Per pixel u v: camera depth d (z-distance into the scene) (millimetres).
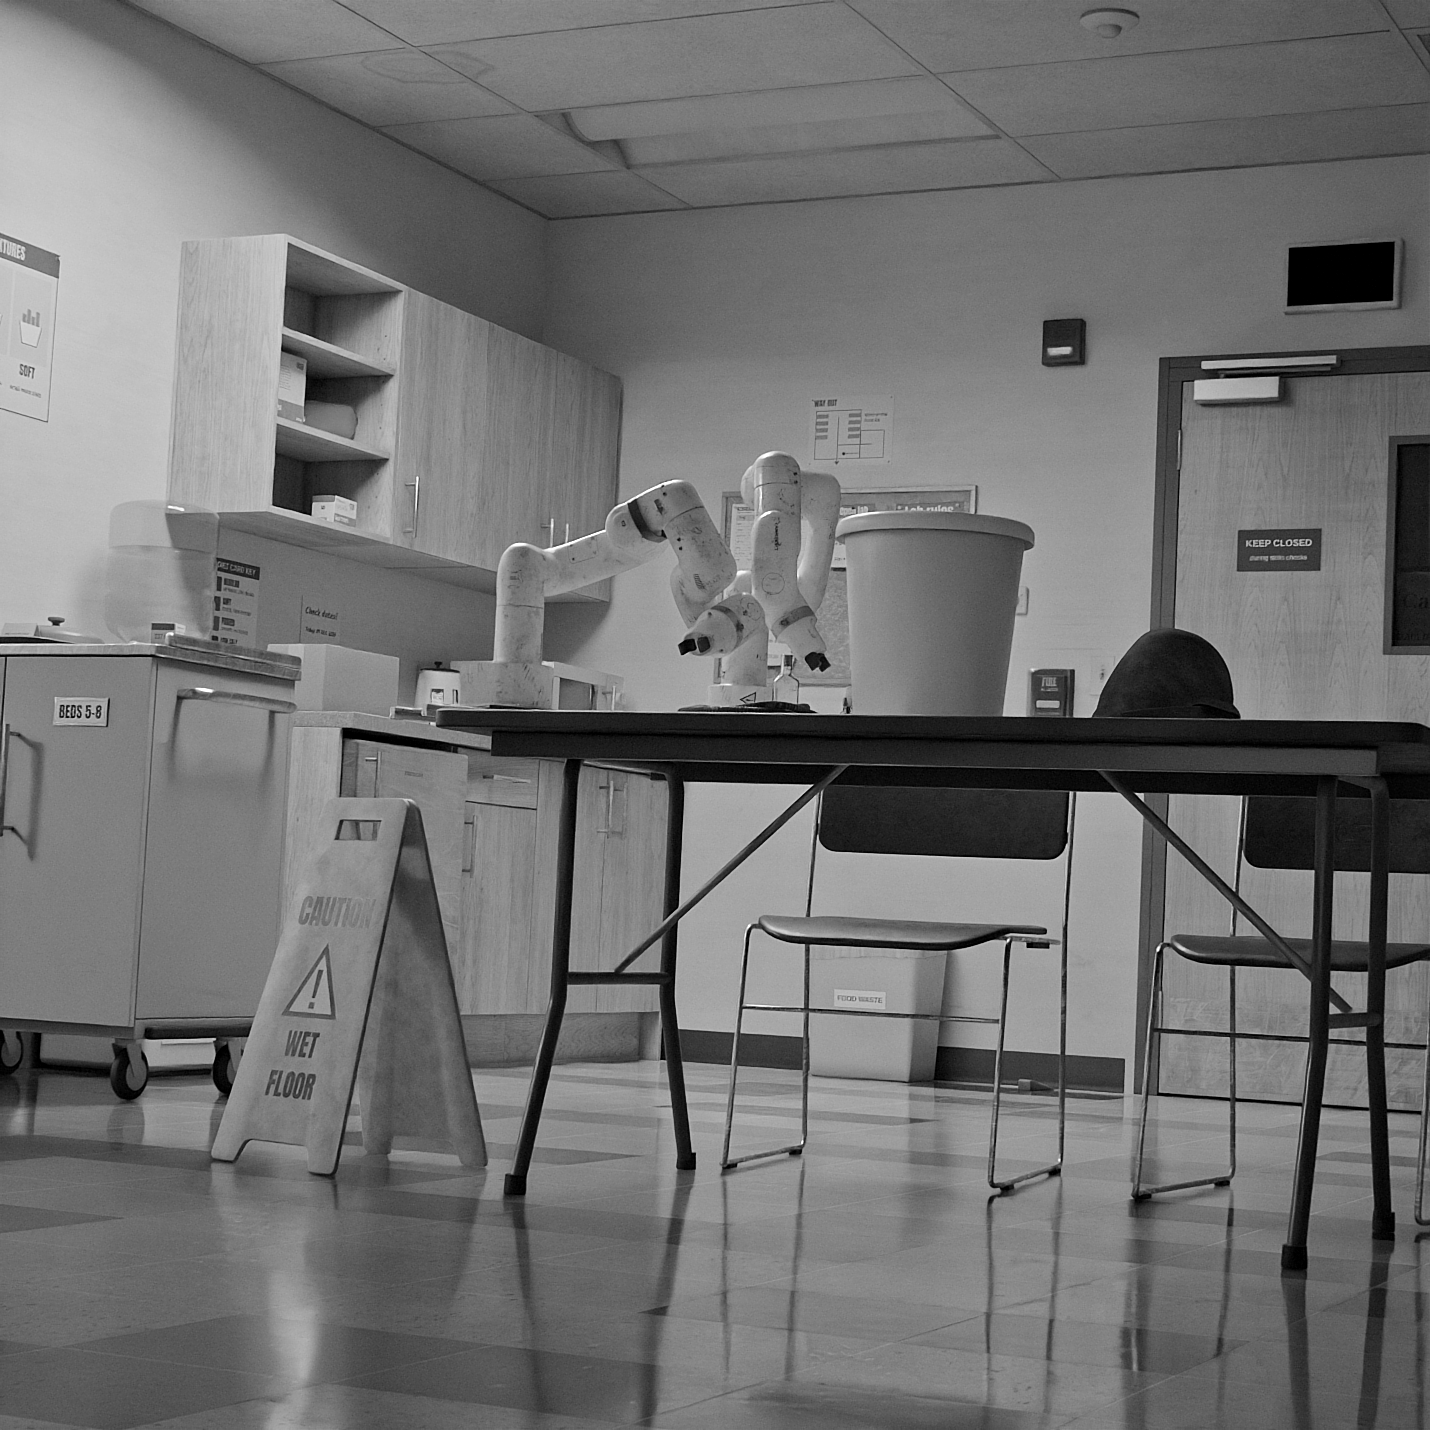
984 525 4210
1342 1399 2694
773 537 4625
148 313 7175
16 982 5895
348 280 7582
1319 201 7974
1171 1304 3345
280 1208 3930
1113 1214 4416
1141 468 8130
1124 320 8194
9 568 6697
